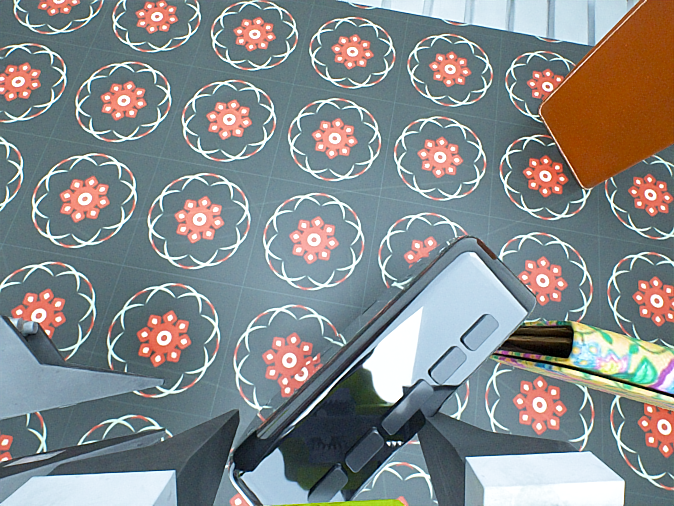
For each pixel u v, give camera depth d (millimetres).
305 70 313
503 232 282
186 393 241
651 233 288
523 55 328
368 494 231
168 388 242
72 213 270
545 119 306
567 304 270
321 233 275
